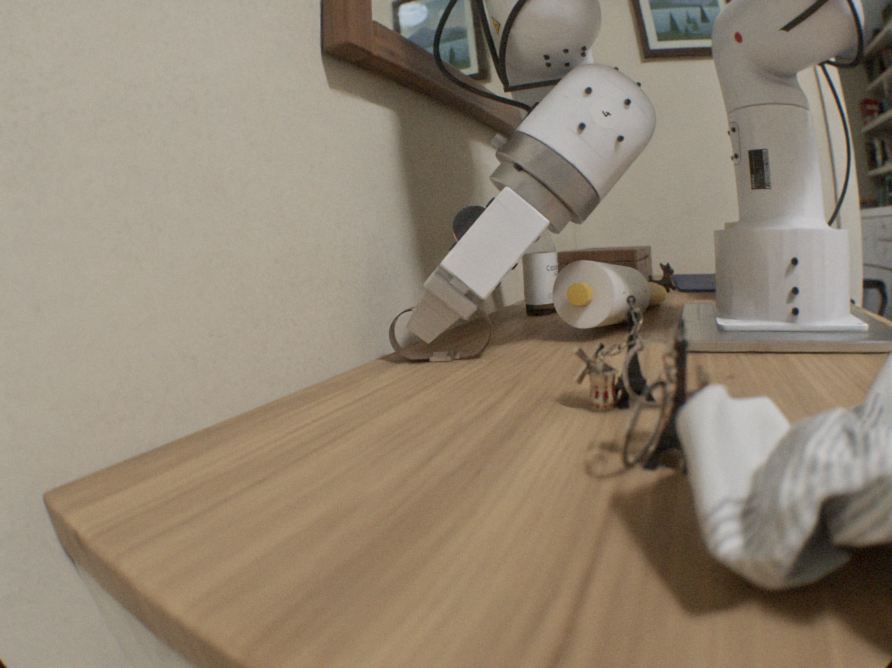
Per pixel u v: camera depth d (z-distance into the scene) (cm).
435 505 14.7
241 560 11.6
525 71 35.1
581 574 10.4
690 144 89.0
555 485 15.3
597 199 31.0
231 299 25.3
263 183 27.2
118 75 17.4
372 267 37.5
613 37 90.8
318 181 31.6
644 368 28.0
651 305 50.6
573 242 101.6
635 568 10.3
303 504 15.0
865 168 288.8
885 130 242.6
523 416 22.2
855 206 72.9
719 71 32.3
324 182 32.2
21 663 10.8
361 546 12.5
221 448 20.1
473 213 31.9
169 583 10.1
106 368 18.3
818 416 8.9
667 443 15.2
